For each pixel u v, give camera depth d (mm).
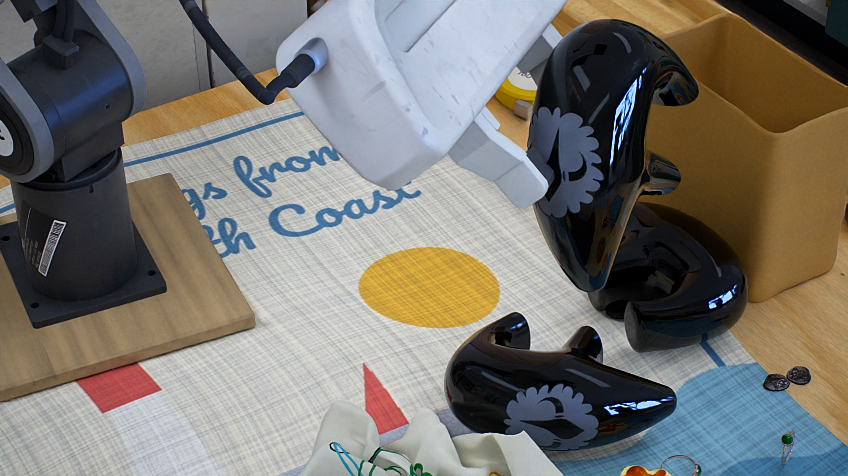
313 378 964
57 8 926
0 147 926
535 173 725
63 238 967
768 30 3003
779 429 925
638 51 735
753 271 997
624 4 1279
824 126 957
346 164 1129
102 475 905
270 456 915
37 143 906
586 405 881
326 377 964
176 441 925
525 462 844
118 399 952
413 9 707
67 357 964
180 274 1022
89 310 992
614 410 884
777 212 973
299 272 1039
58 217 958
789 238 995
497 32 739
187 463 912
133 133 1162
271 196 1100
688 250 970
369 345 985
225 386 959
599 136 729
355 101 669
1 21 1131
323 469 850
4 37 1139
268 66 1269
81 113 927
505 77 730
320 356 978
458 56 708
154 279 1010
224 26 1229
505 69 731
